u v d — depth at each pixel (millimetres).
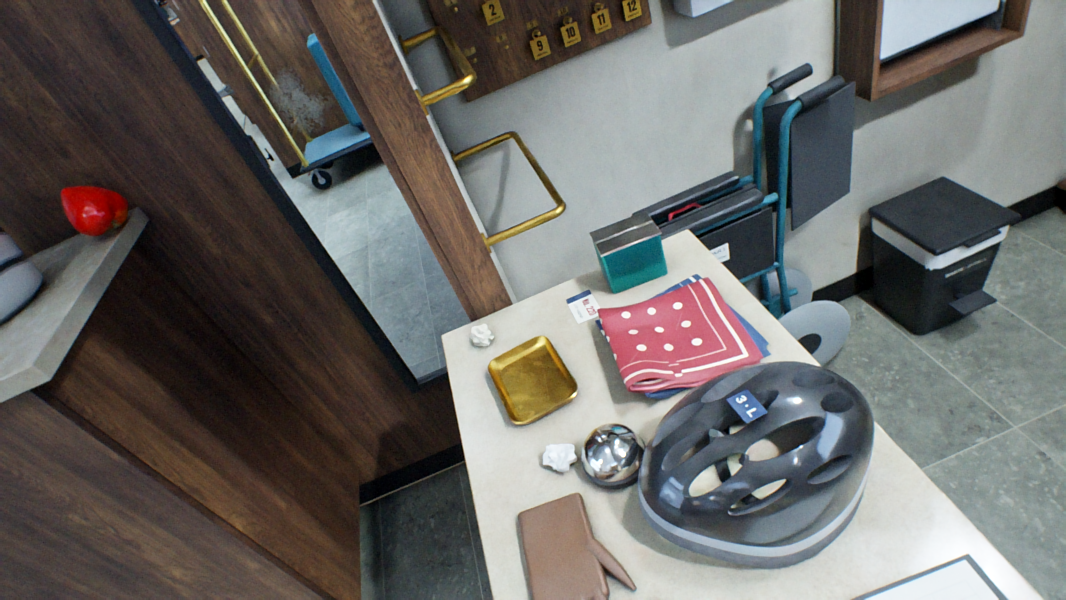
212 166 1176
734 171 1506
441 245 908
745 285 1722
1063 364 1515
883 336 1769
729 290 864
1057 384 1482
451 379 921
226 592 1240
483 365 921
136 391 1039
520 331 952
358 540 1644
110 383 985
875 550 546
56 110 1045
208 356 1307
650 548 620
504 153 1319
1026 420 1444
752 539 534
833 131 1325
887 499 576
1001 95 1573
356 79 731
